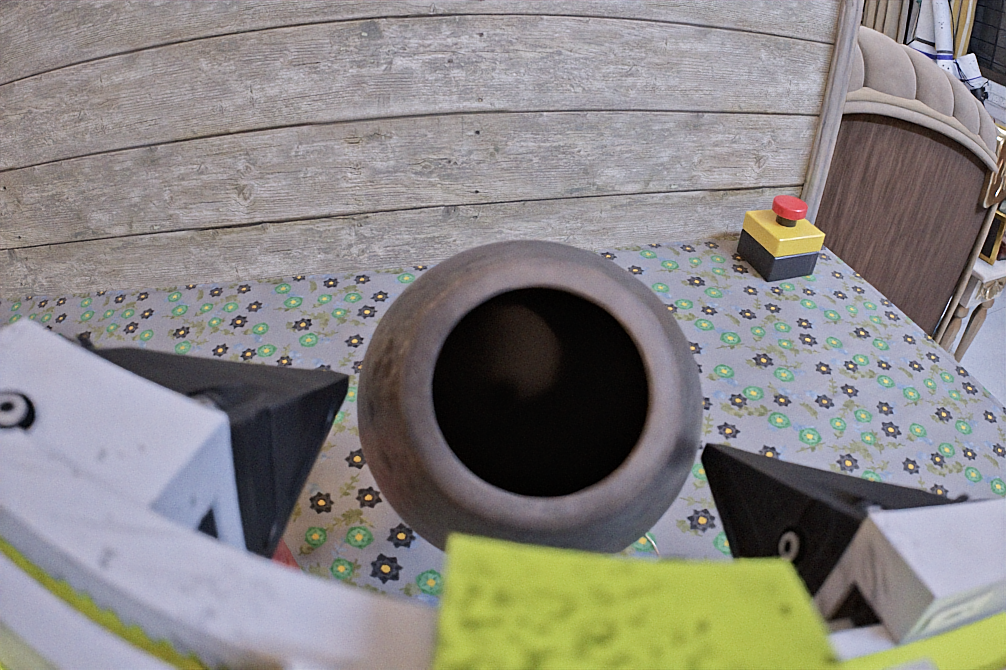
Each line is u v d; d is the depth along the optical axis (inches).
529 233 22.43
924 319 48.93
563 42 19.02
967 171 38.39
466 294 4.28
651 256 23.82
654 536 11.83
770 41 21.69
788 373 17.59
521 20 18.12
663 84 21.13
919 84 30.12
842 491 3.38
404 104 18.18
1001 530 2.37
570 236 23.15
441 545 4.45
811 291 22.33
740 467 4.25
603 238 23.76
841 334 19.71
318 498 11.42
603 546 4.25
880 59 27.82
